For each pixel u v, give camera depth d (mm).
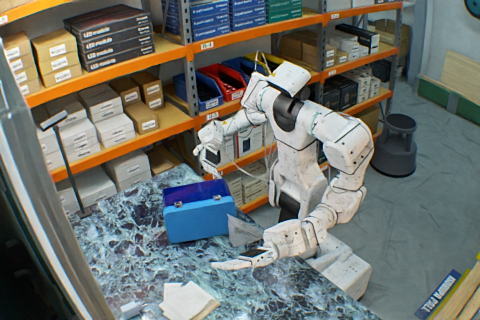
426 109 4029
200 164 2219
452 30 3951
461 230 2467
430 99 4238
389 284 2172
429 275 2179
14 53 1359
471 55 3849
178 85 2215
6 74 250
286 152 1413
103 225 1600
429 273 2193
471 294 1812
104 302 293
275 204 1697
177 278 1358
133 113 1954
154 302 1267
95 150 1808
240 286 1320
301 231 1151
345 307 1210
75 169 1747
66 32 1610
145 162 2019
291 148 1375
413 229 2545
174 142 2618
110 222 1616
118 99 1913
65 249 254
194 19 1822
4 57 293
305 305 1234
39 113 1822
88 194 1898
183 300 1256
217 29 1925
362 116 3100
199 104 2080
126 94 2005
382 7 2610
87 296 279
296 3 2159
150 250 1478
